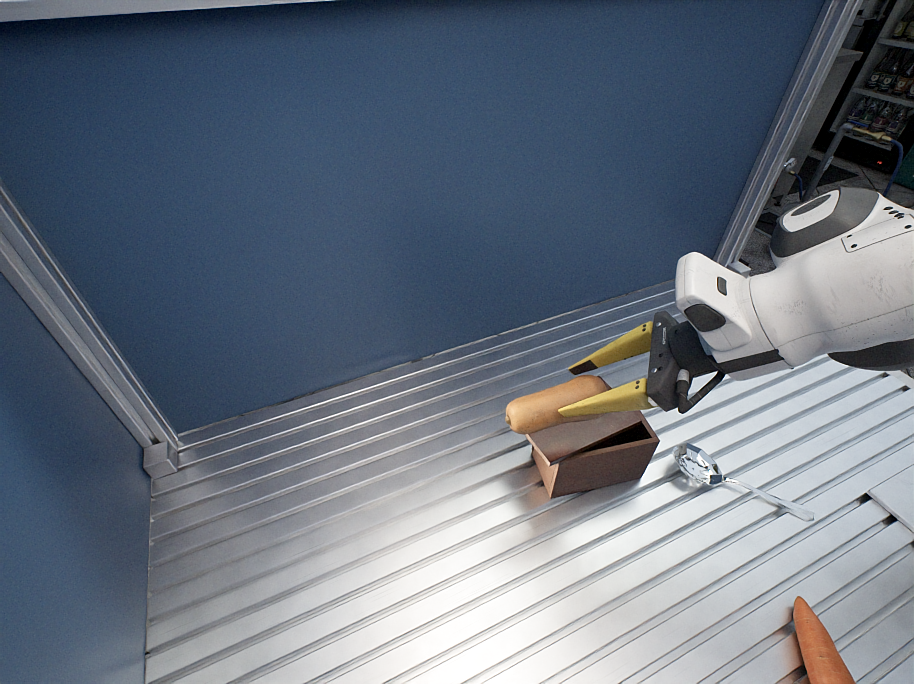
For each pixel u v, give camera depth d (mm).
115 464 636
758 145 955
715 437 792
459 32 588
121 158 525
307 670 551
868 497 723
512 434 798
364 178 655
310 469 750
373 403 853
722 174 965
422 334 895
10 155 484
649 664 555
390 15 546
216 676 547
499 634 578
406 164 668
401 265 774
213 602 606
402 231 734
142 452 735
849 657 558
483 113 668
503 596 610
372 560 645
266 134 570
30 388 501
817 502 704
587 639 573
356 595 623
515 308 959
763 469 746
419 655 562
